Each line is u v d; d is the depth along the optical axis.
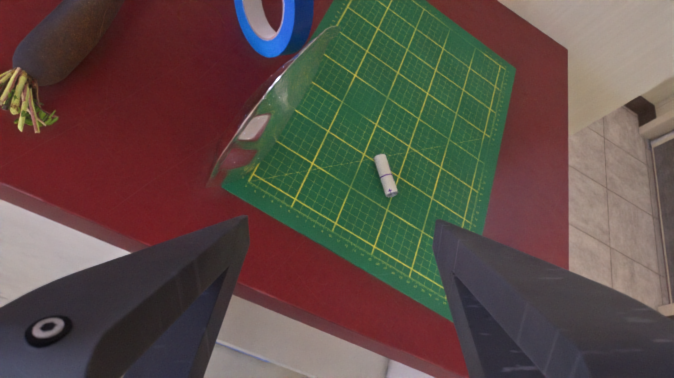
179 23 0.547
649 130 2.721
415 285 0.549
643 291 2.218
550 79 0.851
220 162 0.427
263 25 0.574
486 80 0.760
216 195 0.486
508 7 0.884
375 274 0.531
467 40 0.780
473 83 0.743
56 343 0.070
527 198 0.699
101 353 0.072
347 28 0.664
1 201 0.489
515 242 0.652
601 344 0.072
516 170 0.712
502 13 0.865
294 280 0.488
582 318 0.080
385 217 0.567
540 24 0.896
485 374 0.108
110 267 0.097
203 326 0.116
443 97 0.698
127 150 0.464
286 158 0.538
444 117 0.682
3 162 0.412
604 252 2.201
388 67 0.670
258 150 0.436
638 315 0.081
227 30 0.574
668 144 2.636
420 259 0.566
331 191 0.547
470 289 0.116
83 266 0.599
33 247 0.585
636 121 2.805
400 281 0.542
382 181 0.576
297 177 0.534
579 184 2.318
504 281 0.096
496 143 0.711
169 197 0.464
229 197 0.492
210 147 0.504
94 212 0.429
